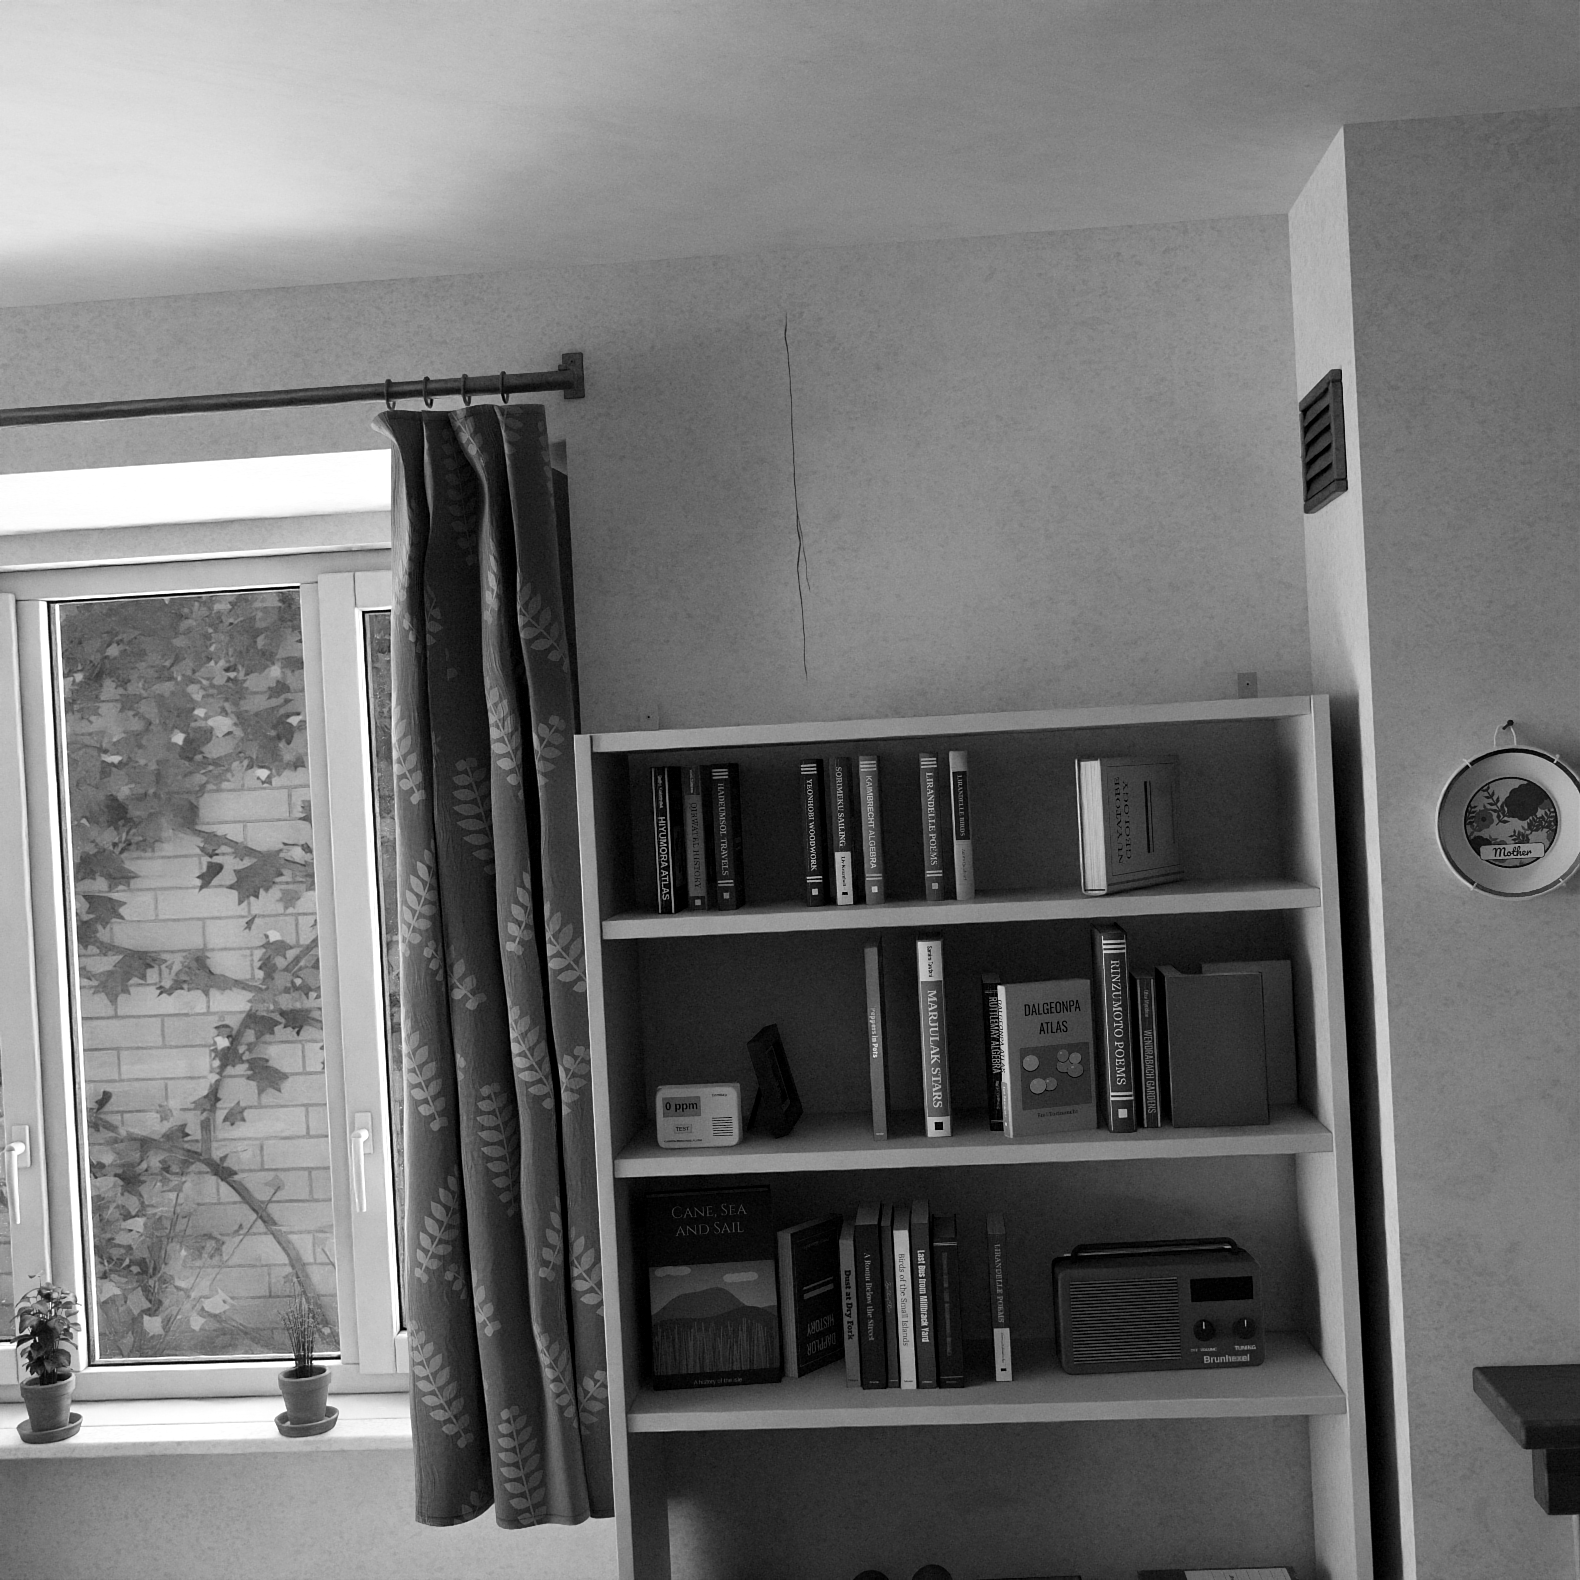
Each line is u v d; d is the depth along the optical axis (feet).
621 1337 7.568
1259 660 8.295
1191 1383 7.599
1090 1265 7.816
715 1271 7.862
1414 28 6.206
